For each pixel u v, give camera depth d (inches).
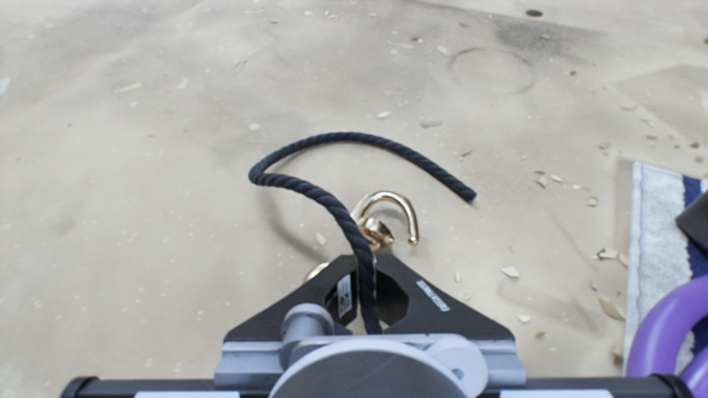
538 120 13.03
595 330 8.38
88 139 12.98
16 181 11.78
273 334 4.73
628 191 10.91
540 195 10.89
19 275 9.64
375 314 7.37
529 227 10.19
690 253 9.36
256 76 15.23
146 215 10.78
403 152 11.78
